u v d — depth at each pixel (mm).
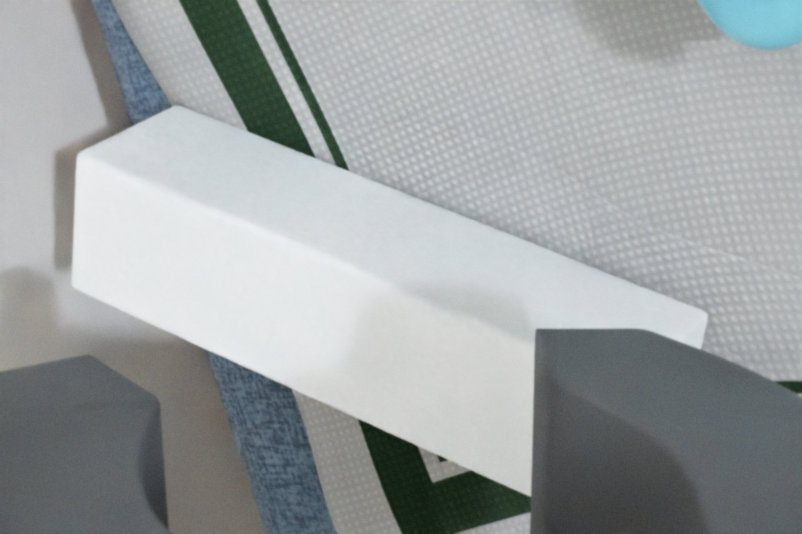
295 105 297
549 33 268
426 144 288
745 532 140
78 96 365
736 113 258
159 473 171
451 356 266
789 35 215
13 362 348
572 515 177
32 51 356
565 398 175
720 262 269
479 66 277
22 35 354
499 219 286
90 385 182
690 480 149
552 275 274
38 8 358
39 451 160
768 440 157
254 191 286
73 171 363
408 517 318
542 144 277
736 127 259
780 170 258
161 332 380
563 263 277
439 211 287
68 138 363
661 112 265
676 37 259
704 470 151
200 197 282
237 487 395
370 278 268
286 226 278
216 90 304
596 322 264
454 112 283
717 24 219
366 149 294
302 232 277
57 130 360
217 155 295
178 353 384
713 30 255
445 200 290
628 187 272
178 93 309
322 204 285
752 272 267
